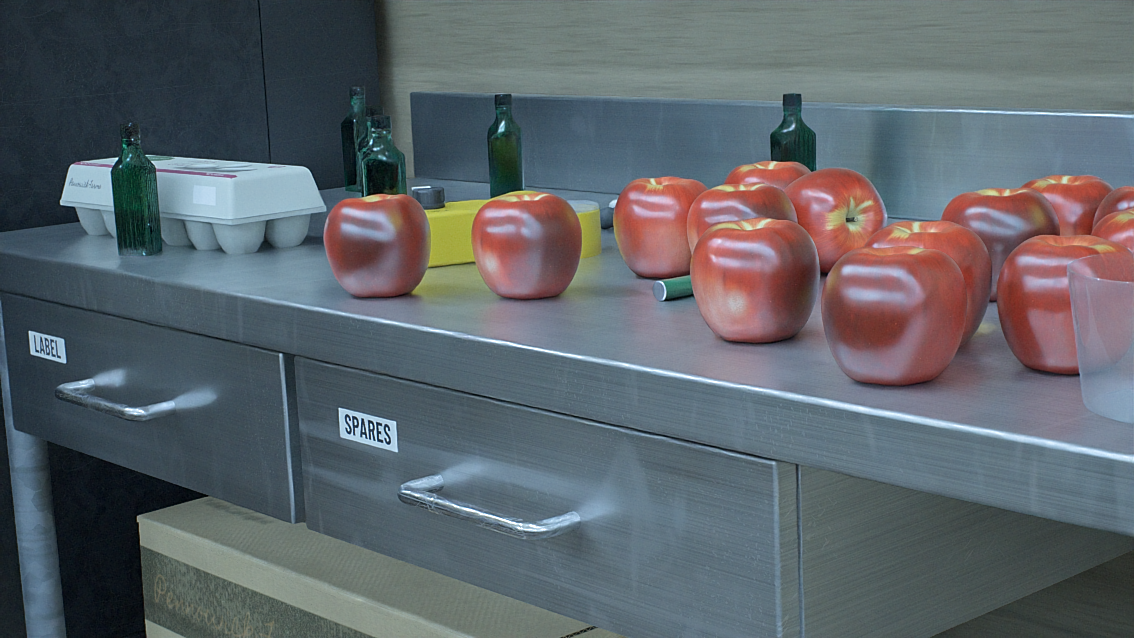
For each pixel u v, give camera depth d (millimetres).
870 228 1365
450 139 2122
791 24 1777
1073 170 1517
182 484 1554
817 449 997
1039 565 1223
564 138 1976
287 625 1726
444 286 1405
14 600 1997
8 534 1984
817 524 1066
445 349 1231
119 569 2078
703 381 1055
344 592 1649
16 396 1771
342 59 2202
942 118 1606
